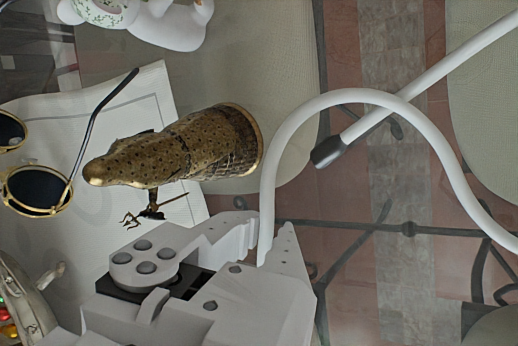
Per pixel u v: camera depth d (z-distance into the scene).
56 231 0.392
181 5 0.252
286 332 0.116
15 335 0.392
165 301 0.127
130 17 0.213
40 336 0.336
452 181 0.201
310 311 0.131
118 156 0.186
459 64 0.191
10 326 0.394
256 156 0.256
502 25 0.177
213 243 0.167
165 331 0.117
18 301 0.332
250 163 0.254
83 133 0.341
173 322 0.117
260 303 0.125
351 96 0.199
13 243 0.437
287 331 0.116
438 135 0.200
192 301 0.123
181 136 0.216
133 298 0.128
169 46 0.250
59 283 0.408
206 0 0.241
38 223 0.405
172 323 0.117
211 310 0.120
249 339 0.110
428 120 0.200
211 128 0.228
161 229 0.154
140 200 0.324
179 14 0.243
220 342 0.109
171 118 0.290
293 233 0.189
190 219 0.301
